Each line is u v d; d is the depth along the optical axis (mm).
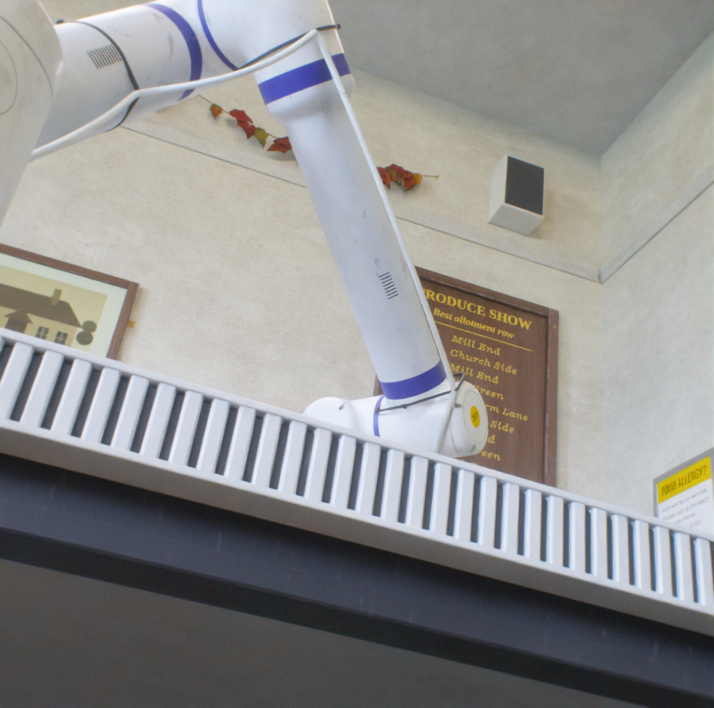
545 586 459
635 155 3082
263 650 746
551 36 2920
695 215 2619
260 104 2915
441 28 2947
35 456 398
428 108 3159
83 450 385
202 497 415
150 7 1068
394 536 426
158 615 690
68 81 899
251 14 1058
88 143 2631
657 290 2698
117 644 798
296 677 822
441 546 429
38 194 2501
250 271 2610
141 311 2438
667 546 472
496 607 466
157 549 416
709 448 2231
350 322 2642
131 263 2496
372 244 1137
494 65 3046
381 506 426
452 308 2768
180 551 420
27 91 581
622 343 2803
